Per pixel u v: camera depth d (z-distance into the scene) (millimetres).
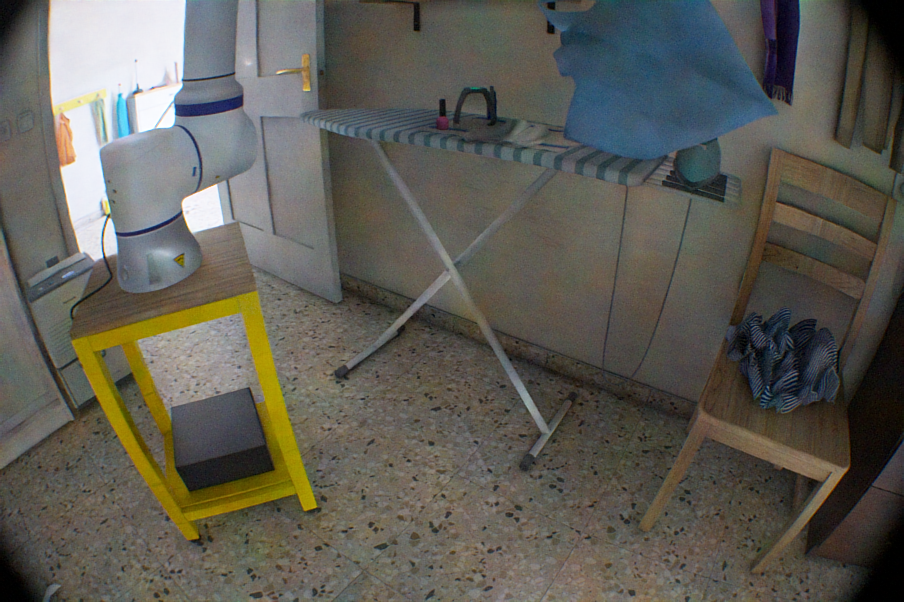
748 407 841
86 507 1010
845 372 1011
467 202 1612
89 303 730
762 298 1132
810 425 764
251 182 2118
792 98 817
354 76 1643
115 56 2832
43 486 1021
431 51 1420
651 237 1283
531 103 1318
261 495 1035
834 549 769
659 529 1068
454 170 1585
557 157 864
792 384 787
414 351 1788
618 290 1420
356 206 1933
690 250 1223
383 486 1243
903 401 644
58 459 1141
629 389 1527
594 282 1459
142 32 2948
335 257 1973
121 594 795
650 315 1386
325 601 914
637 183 795
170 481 1026
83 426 1304
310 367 1693
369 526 1122
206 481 1006
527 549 1059
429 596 944
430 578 990
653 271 1322
